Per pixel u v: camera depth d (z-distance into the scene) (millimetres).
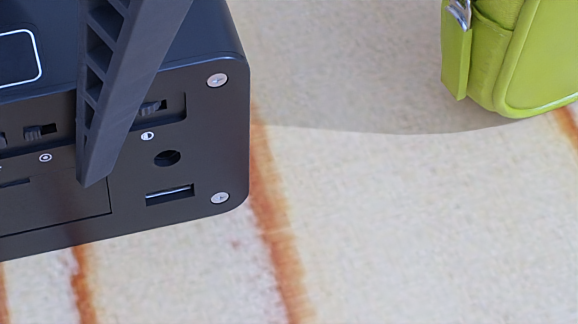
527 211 400
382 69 431
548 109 417
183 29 347
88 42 305
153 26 286
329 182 408
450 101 424
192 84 347
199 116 359
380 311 383
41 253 396
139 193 382
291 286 388
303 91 427
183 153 371
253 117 422
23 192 368
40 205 375
